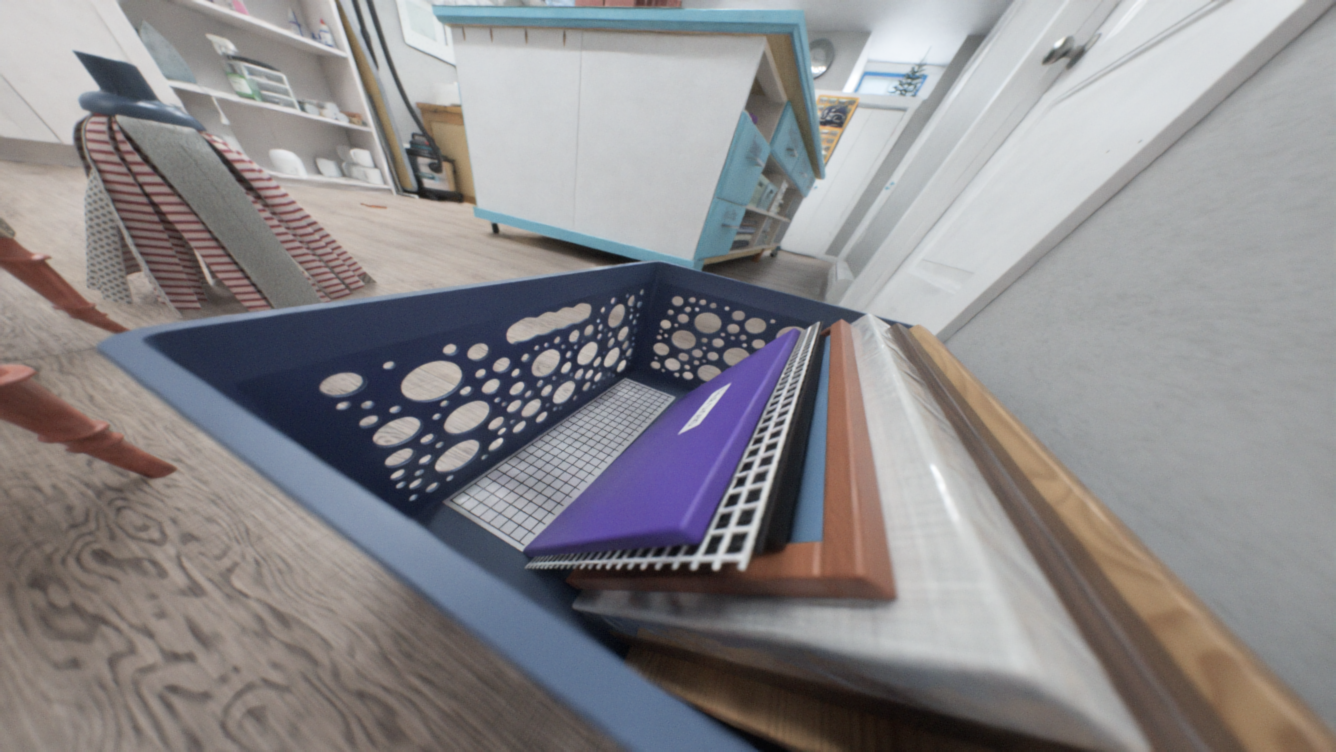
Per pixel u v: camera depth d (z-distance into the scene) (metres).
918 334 0.306
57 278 0.356
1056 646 0.066
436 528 0.273
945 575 0.079
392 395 0.203
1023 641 0.063
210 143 0.461
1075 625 0.075
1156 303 0.176
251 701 0.176
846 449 0.133
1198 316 0.155
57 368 0.357
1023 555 0.089
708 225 1.083
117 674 0.176
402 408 0.214
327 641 0.202
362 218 1.352
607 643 0.224
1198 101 0.215
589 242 1.300
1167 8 0.483
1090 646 0.073
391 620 0.217
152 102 0.408
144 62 1.252
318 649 0.198
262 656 0.192
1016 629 0.065
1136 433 0.150
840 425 0.153
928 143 1.820
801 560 0.100
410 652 0.205
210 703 0.173
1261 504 0.107
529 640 0.057
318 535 0.255
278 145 1.849
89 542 0.225
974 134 0.852
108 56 1.196
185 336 0.121
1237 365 0.132
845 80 2.993
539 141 1.159
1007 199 0.613
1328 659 0.084
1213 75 0.212
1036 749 0.070
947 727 0.082
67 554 0.218
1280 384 0.119
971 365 0.293
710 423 0.217
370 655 0.200
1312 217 0.138
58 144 1.230
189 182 0.431
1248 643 0.095
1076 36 0.704
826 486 0.122
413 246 1.094
